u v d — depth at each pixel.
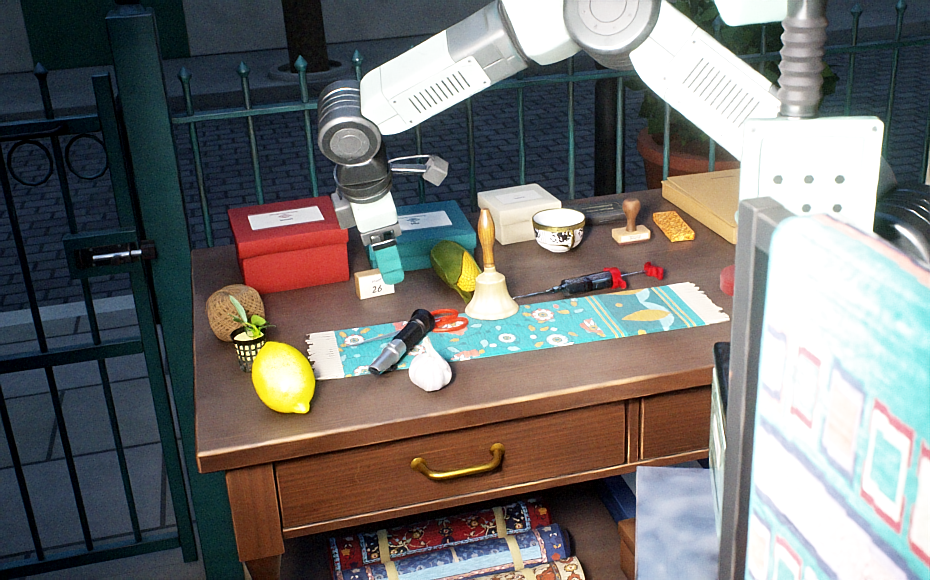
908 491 0.493
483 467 1.393
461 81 1.135
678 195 1.994
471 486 1.448
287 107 1.948
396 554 1.979
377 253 1.295
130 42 1.813
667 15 1.039
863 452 0.522
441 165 1.259
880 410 0.505
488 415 1.364
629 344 1.493
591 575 1.962
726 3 0.870
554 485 1.483
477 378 1.421
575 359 1.459
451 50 1.120
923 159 2.365
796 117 0.863
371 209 1.249
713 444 1.147
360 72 1.968
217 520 2.209
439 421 1.349
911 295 0.486
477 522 2.017
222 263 1.848
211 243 2.017
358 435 1.326
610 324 1.547
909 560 0.501
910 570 0.501
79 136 1.885
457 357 1.472
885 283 0.502
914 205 0.965
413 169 1.257
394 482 1.413
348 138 1.169
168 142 1.893
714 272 1.713
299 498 1.385
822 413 0.553
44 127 1.856
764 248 0.623
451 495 1.445
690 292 1.636
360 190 1.234
